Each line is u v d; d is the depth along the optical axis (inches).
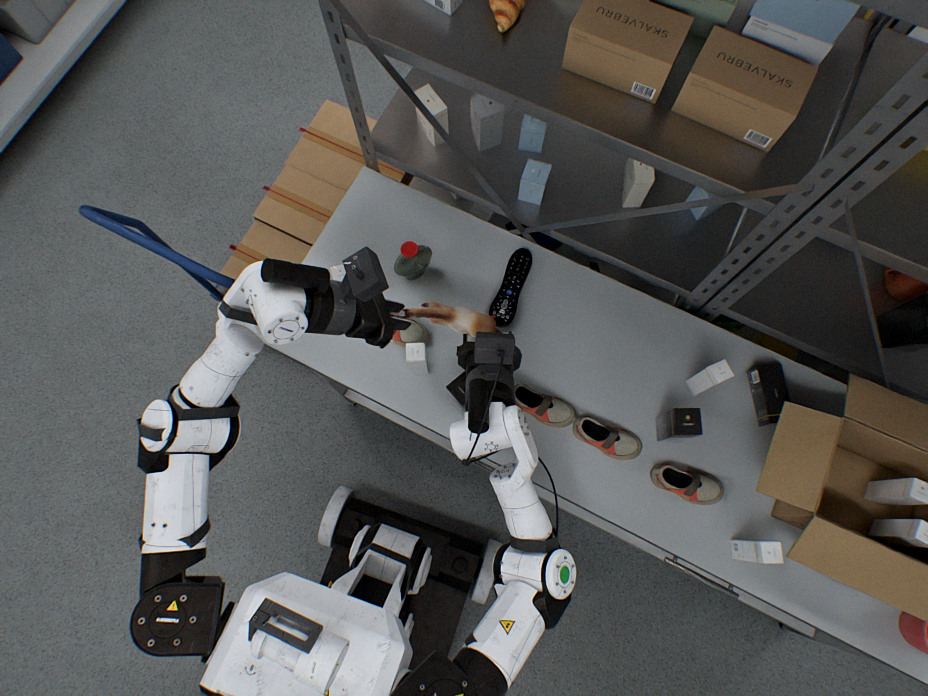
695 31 40.65
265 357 89.66
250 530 82.78
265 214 79.86
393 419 78.50
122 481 84.82
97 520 83.38
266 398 87.92
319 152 83.09
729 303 49.97
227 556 81.87
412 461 85.16
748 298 51.39
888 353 49.91
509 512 39.83
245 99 102.42
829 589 47.09
